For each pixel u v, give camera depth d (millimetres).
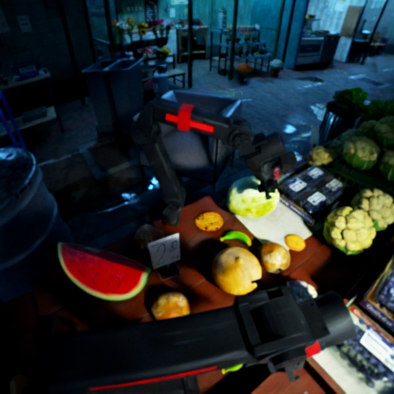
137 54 3879
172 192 751
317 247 780
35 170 1122
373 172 981
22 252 1062
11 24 2880
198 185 2305
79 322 598
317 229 836
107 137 2998
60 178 2397
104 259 621
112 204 2118
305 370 514
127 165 2543
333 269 716
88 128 3207
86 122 3353
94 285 632
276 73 5006
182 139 1952
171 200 769
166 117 583
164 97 2069
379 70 6524
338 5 6293
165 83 3012
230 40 4535
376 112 1535
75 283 648
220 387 495
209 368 209
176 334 212
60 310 619
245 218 877
